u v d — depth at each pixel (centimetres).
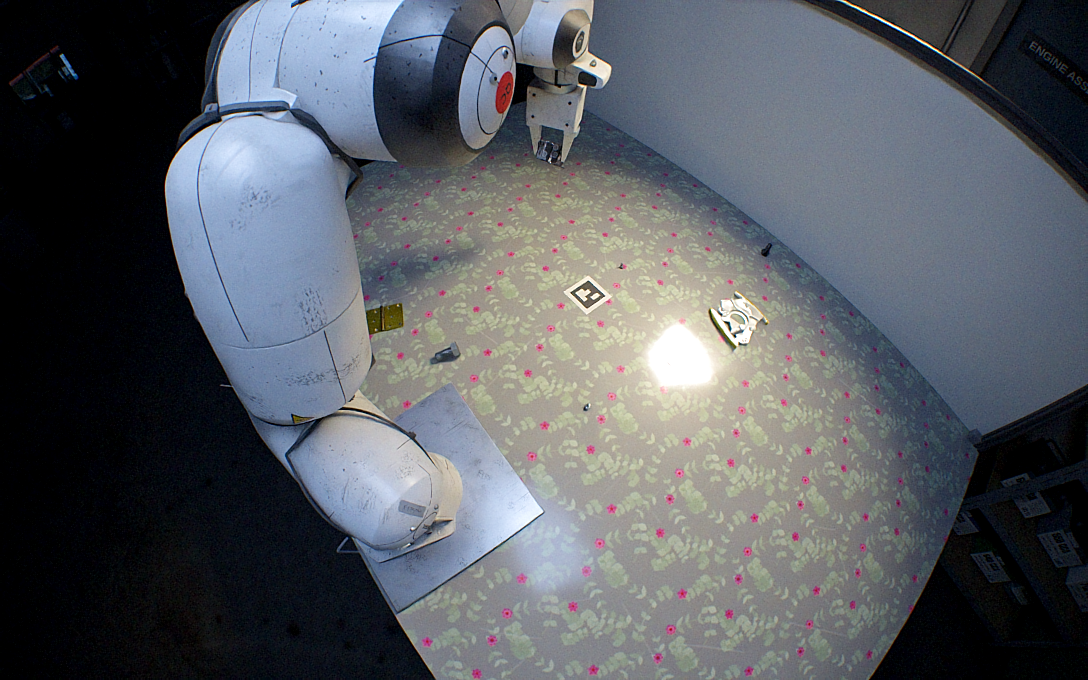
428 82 14.5
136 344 176.3
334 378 23.0
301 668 102.5
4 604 82.9
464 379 76.5
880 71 49.8
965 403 63.7
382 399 74.5
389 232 98.7
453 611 54.9
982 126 38.3
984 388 57.8
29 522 112.6
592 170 110.7
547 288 87.7
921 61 41.8
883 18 72.1
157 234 230.0
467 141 18.4
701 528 60.7
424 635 52.7
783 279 88.8
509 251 93.7
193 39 399.2
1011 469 79.3
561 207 101.9
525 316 83.9
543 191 105.6
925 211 56.9
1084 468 44.7
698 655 49.6
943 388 68.5
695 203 103.2
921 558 52.0
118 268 214.1
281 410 22.1
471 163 113.7
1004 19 43.3
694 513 62.1
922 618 97.5
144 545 119.3
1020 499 74.1
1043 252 36.8
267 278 16.1
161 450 143.6
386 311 85.2
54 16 276.5
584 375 76.5
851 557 54.8
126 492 131.0
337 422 31.0
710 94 87.6
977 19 50.5
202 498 133.5
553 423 71.6
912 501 58.4
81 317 190.6
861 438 66.7
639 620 53.4
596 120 127.1
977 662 79.0
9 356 174.1
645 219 99.3
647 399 73.6
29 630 81.2
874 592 50.6
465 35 14.2
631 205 102.3
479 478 65.2
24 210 320.5
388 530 27.9
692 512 62.2
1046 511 63.9
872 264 74.5
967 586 92.4
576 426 71.2
